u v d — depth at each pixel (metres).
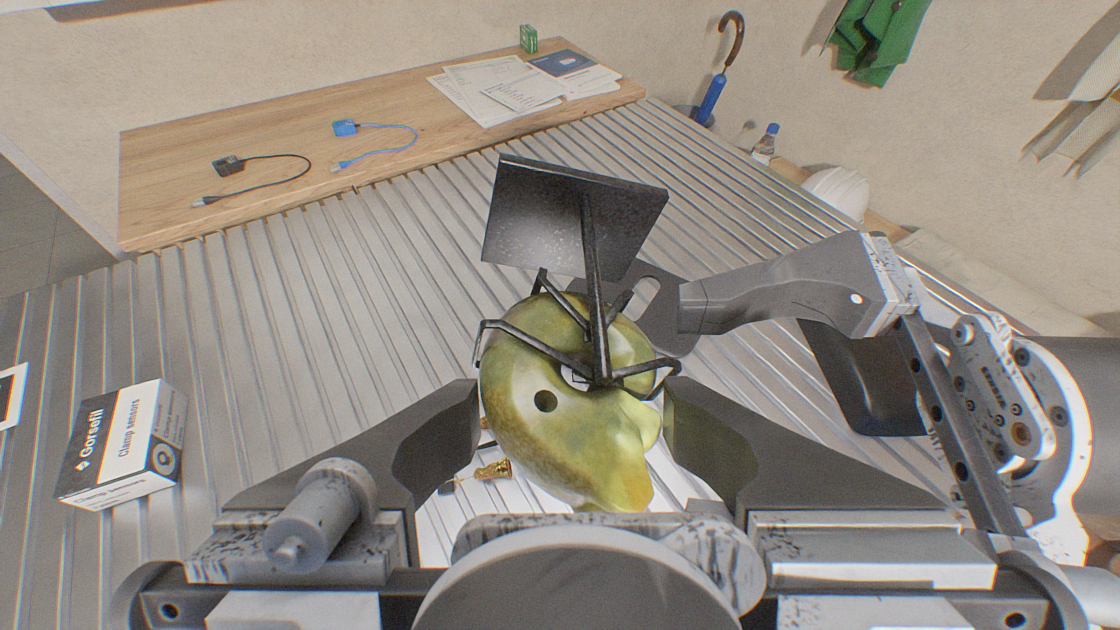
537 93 1.025
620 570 0.057
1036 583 0.078
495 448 0.488
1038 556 0.103
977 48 1.009
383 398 0.538
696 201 0.779
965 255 1.129
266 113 0.968
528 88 1.041
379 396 0.528
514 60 1.154
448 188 0.793
